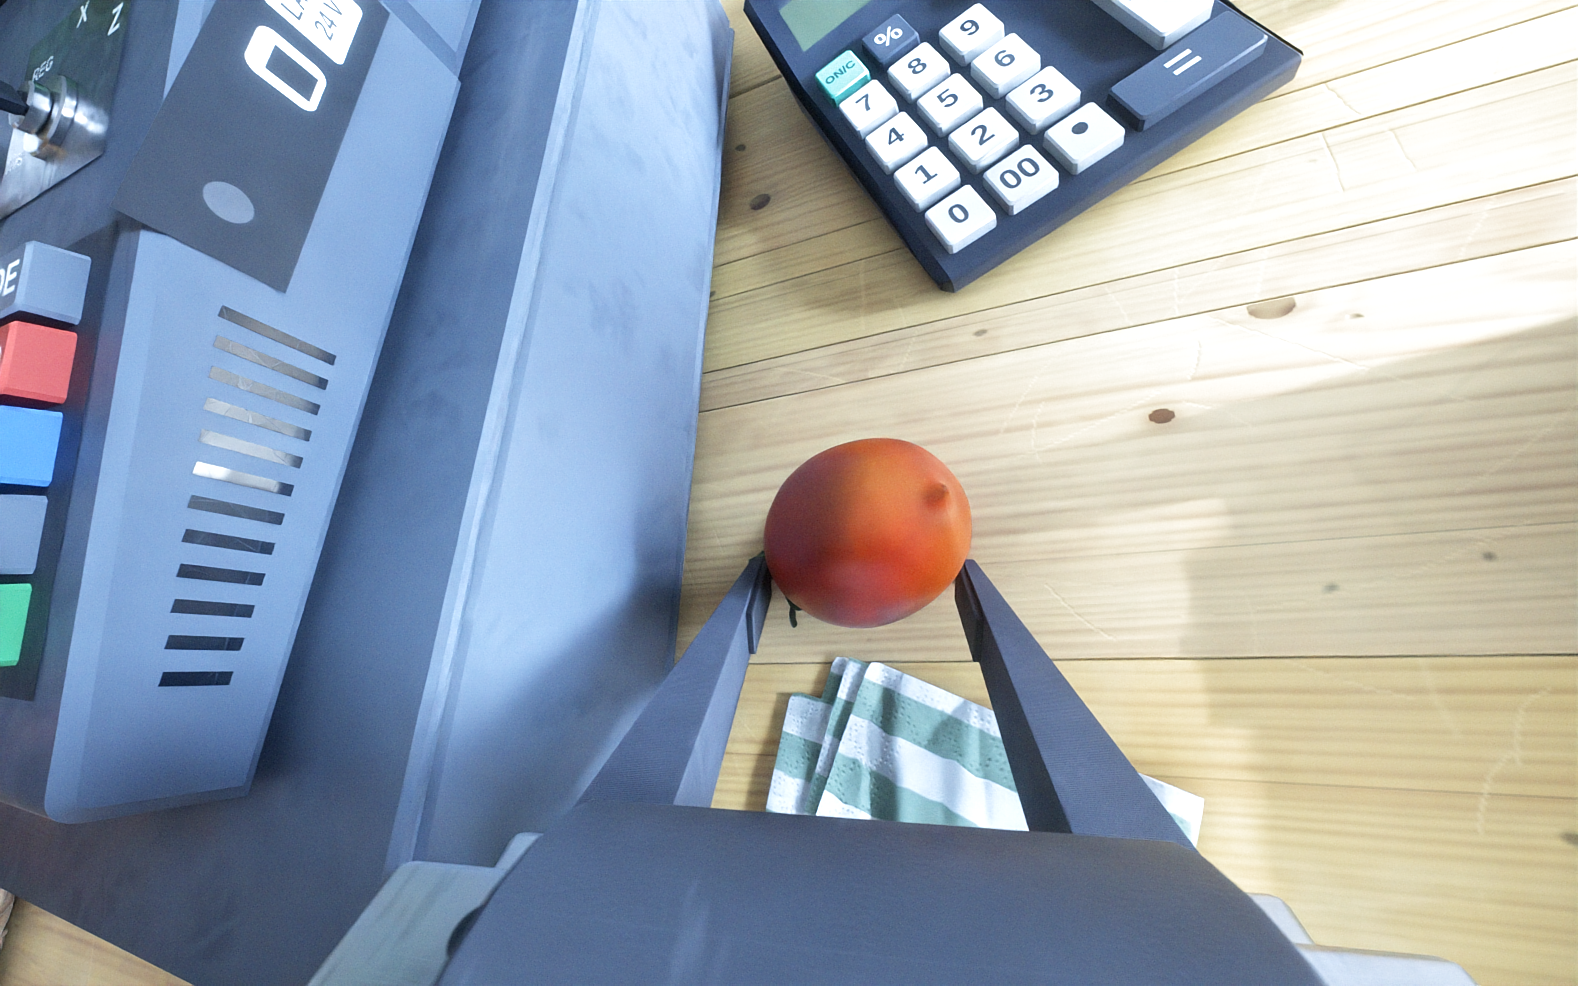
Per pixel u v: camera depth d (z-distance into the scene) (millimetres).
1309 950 53
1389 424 161
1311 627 154
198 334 130
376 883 116
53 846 165
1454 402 157
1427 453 156
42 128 152
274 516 140
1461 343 160
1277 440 170
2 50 189
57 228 145
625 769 102
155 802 118
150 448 121
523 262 164
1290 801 145
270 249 144
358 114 167
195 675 124
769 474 235
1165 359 189
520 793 146
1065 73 220
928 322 228
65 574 116
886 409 223
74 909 152
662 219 233
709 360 267
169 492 123
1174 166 208
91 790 109
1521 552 143
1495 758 134
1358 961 52
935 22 251
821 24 268
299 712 141
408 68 183
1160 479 179
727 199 296
